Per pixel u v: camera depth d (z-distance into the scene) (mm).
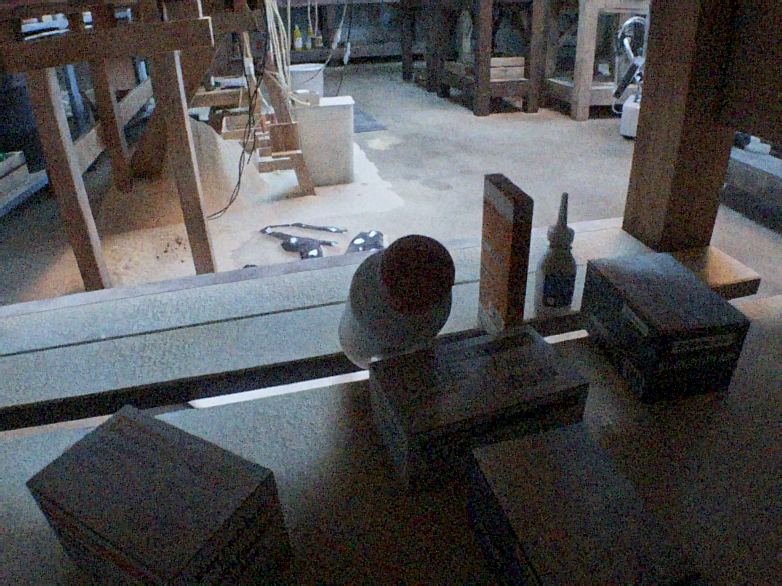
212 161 2054
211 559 203
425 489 297
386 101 3999
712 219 543
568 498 227
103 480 225
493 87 3375
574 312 452
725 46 450
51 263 1755
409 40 4739
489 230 392
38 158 2336
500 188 360
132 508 212
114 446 243
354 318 310
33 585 242
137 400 385
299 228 1896
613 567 197
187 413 355
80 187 1407
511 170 2440
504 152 2702
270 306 473
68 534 226
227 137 2767
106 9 1190
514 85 3402
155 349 420
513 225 347
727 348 336
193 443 245
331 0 5591
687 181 511
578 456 247
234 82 3133
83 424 1068
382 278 265
